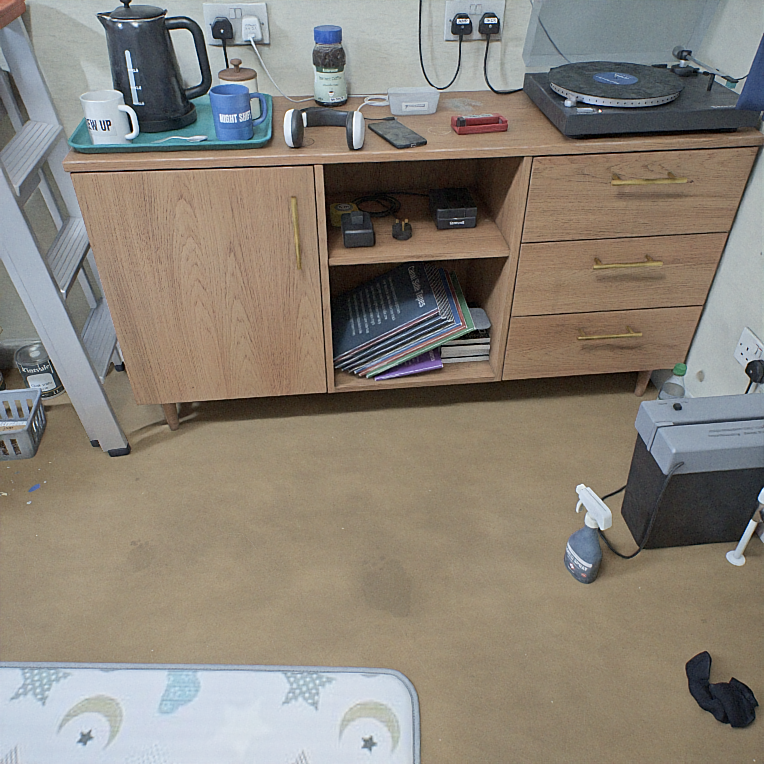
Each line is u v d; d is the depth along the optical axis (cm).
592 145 148.9
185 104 154.5
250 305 163.6
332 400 202.4
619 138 151.2
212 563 156.8
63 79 167.3
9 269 150.7
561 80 156.4
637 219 161.6
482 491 174.5
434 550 159.9
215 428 192.5
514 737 127.1
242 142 142.4
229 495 172.9
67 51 163.8
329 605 148.3
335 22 166.4
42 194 174.9
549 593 151.1
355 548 160.2
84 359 163.5
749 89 129.8
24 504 170.4
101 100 143.3
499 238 168.5
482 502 171.6
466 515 168.2
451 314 182.4
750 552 160.3
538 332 178.6
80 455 183.9
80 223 179.9
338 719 128.1
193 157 140.9
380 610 147.4
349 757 123.0
